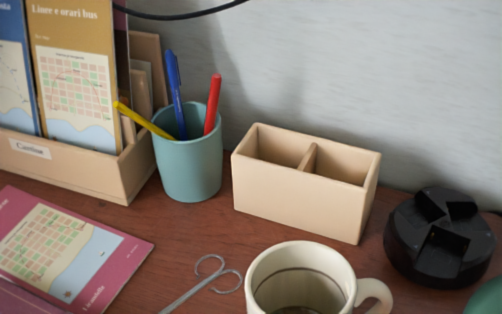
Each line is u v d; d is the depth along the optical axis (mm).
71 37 519
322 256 423
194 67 618
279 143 568
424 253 500
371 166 513
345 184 494
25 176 628
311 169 550
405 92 535
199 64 613
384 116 563
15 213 576
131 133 561
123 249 536
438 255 498
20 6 522
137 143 574
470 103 514
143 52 578
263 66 582
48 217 571
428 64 506
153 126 525
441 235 509
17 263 523
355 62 536
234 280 510
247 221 566
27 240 546
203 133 562
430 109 536
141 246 538
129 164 567
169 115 582
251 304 381
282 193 533
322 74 560
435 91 521
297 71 570
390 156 593
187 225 564
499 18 449
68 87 552
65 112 570
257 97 612
